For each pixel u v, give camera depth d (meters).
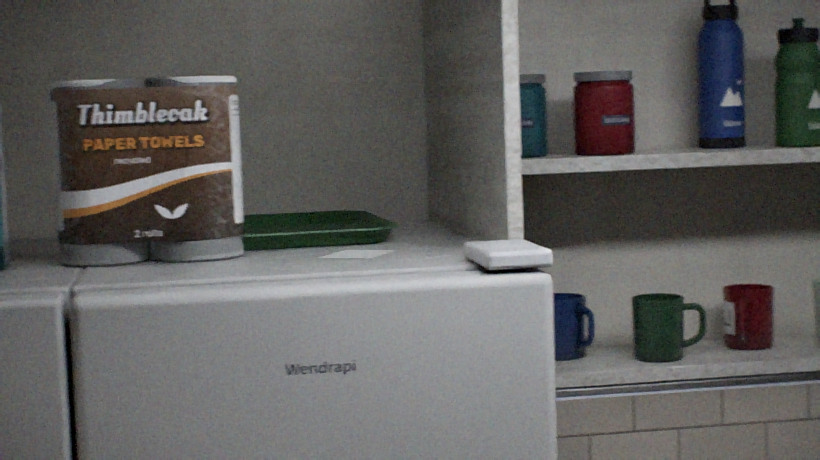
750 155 2.143
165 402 1.490
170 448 1.494
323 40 2.244
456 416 1.539
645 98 2.333
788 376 2.178
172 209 1.728
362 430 1.525
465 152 1.943
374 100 2.265
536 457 1.557
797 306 2.404
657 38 2.328
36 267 1.743
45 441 1.474
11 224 2.194
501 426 1.548
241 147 2.239
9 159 2.186
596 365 2.184
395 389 1.526
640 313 2.194
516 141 1.693
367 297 1.513
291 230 2.104
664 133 2.343
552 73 2.306
